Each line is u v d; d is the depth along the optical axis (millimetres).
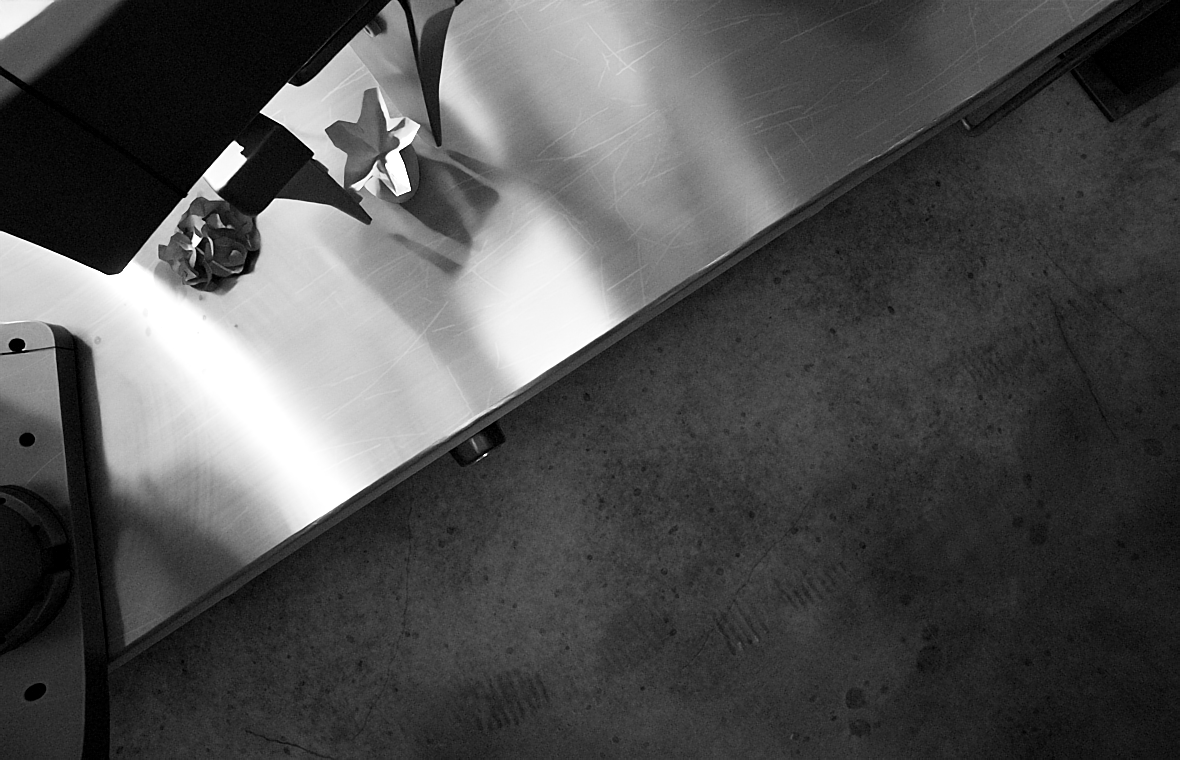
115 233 81
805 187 254
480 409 249
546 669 1122
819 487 1140
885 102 256
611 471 1142
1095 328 1156
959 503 1137
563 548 1134
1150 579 1128
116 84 69
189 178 85
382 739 1114
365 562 1133
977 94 257
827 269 1163
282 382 249
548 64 257
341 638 1125
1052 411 1147
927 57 257
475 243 252
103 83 68
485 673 1121
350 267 252
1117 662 1119
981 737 1111
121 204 79
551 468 1142
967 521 1135
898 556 1132
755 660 1122
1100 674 1118
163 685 1119
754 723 1115
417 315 251
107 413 249
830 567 1131
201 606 255
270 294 251
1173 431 1144
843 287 1161
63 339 244
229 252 246
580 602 1128
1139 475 1139
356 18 125
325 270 252
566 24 258
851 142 255
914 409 1148
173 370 250
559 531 1136
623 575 1131
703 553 1133
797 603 1128
